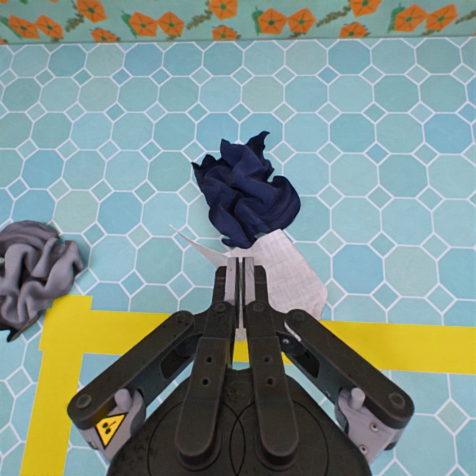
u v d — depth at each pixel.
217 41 0.350
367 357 0.258
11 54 0.368
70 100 0.345
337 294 0.272
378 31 0.327
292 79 0.330
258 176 0.293
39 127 0.340
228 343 0.130
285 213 0.284
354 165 0.301
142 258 0.294
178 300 0.282
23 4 0.320
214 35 0.343
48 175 0.324
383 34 0.330
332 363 0.121
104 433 0.110
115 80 0.348
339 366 0.120
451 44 0.326
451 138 0.300
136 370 0.122
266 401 0.104
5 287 0.263
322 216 0.291
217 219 0.278
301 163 0.306
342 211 0.290
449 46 0.326
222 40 0.349
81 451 0.257
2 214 0.317
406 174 0.295
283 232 0.290
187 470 0.094
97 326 0.281
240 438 0.101
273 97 0.327
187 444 0.093
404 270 0.273
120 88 0.344
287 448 0.091
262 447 0.094
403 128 0.307
